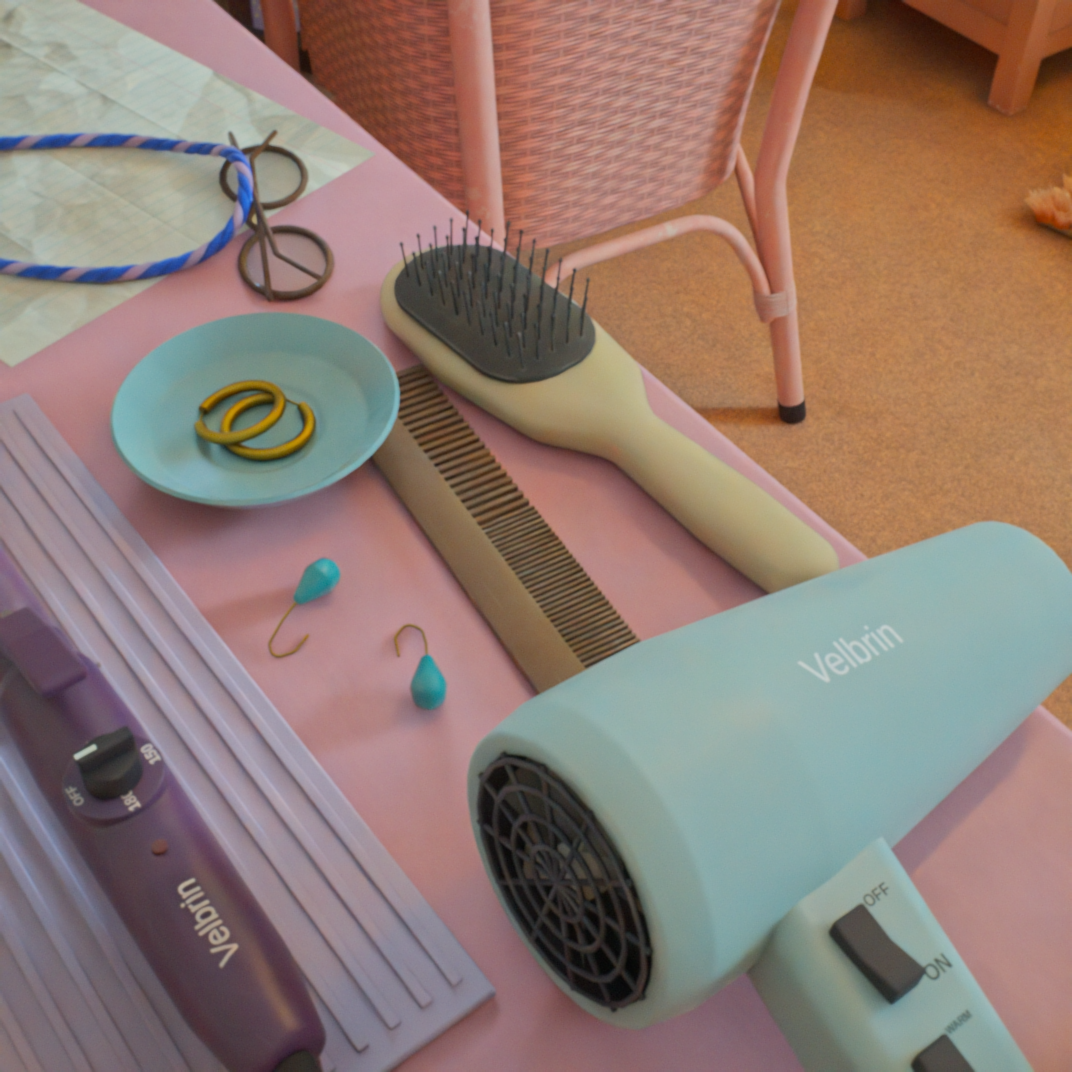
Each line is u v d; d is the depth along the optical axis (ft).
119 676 1.575
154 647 1.604
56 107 2.397
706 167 5.018
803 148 7.108
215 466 1.777
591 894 1.236
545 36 4.214
